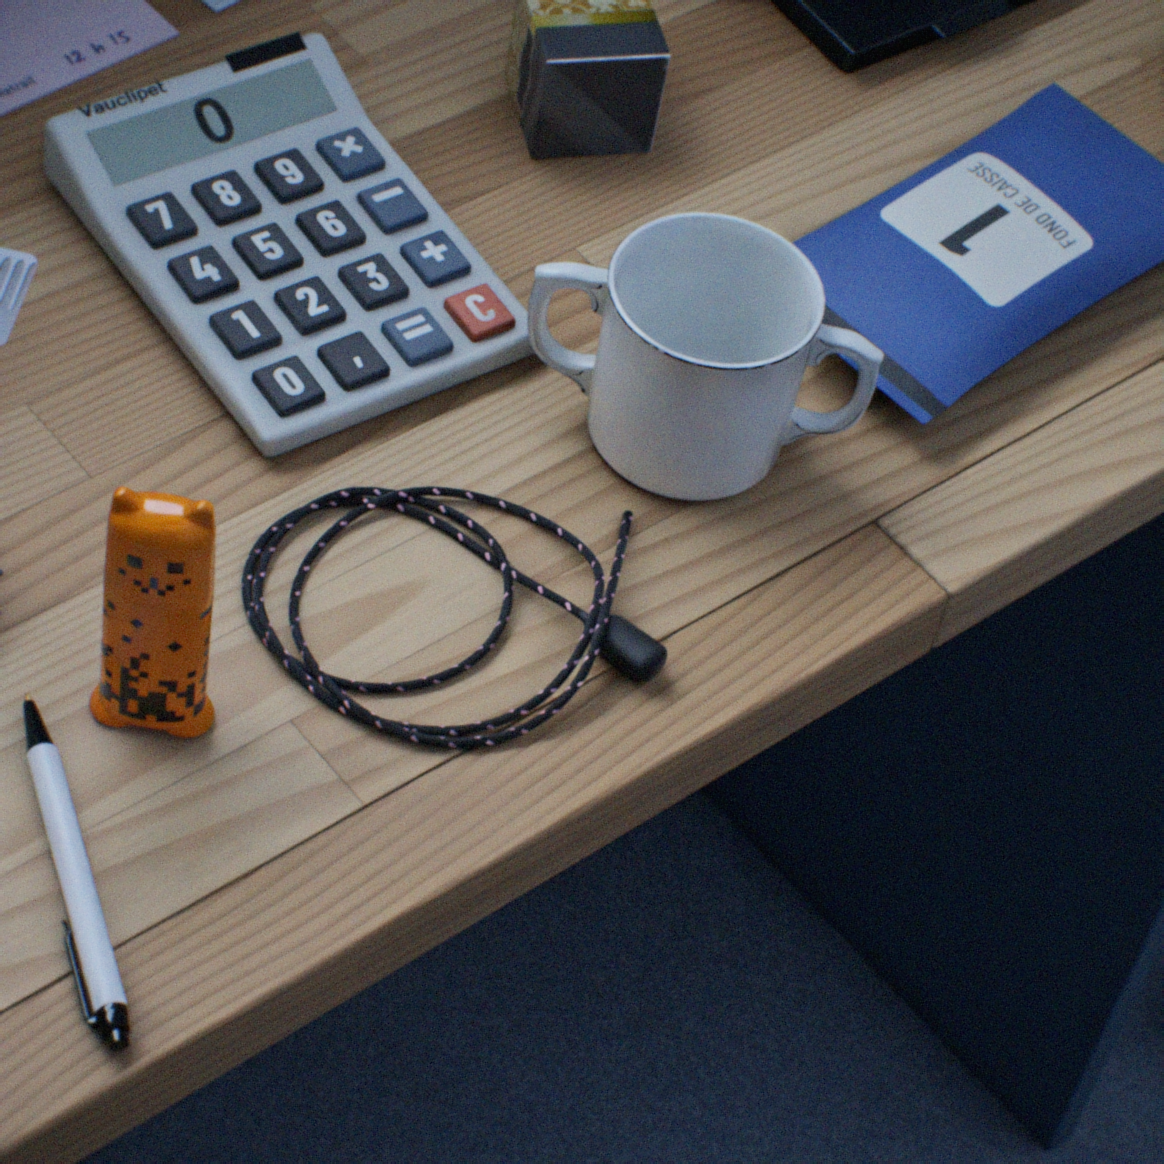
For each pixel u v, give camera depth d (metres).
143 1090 1.005
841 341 1.149
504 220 1.267
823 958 2.039
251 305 1.187
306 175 1.235
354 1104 1.924
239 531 1.143
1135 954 1.811
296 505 1.155
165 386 1.184
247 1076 1.927
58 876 1.031
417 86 1.311
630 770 1.097
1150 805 1.743
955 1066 1.999
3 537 1.127
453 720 1.100
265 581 1.130
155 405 1.177
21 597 1.111
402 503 1.157
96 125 1.225
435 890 1.054
